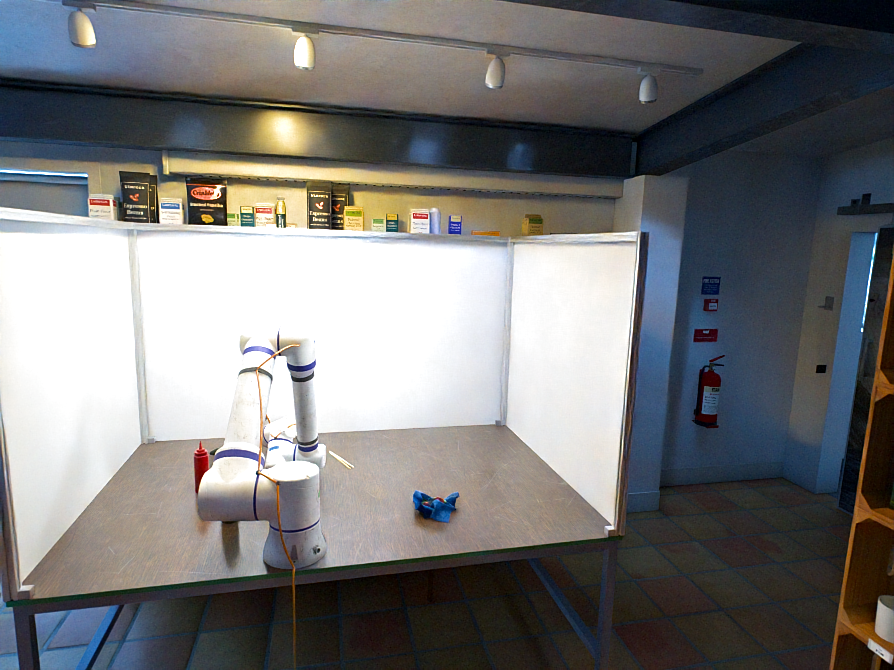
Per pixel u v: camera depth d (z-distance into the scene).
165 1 2.014
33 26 2.198
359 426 3.040
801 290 4.176
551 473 2.543
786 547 3.350
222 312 2.775
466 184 3.371
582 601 2.773
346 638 2.462
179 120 2.928
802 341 4.224
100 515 2.034
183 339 2.751
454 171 3.341
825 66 2.267
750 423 4.269
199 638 2.437
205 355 2.788
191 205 2.924
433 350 3.071
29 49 2.394
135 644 2.387
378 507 2.162
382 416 3.062
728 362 4.133
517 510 2.172
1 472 1.485
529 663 2.346
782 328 4.193
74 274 2.009
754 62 2.487
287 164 3.124
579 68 2.558
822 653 2.459
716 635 2.555
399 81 2.714
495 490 2.346
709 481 4.261
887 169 3.579
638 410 3.630
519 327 2.992
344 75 2.647
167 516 2.042
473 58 2.461
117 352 2.440
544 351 2.671
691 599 2.816
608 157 3.501
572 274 2.374
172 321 2.726
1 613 2.559
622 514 1.989
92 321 2.168
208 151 2.966
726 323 4.073
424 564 1.843
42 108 2.782
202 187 2.930
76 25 1.972
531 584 2.901
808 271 4.162
